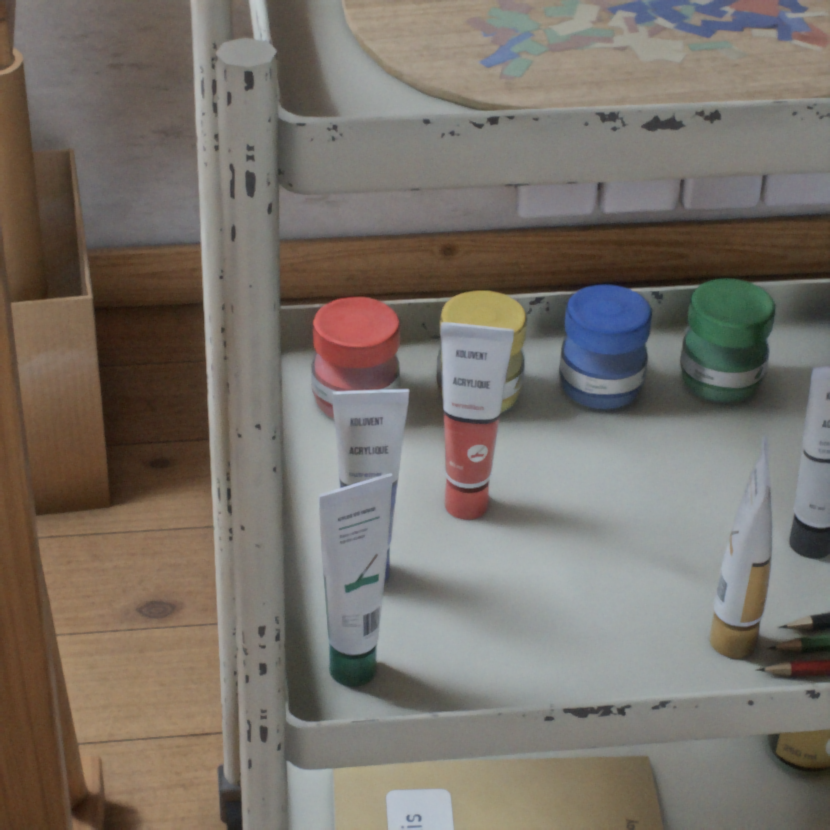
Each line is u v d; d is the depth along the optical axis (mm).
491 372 1040
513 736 960
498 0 863
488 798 1333
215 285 1180
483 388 1045
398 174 750
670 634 1034
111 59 1877
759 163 768
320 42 839
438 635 1028
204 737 1589
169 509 1803
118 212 1984
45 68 1873
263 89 706
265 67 701
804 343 1240
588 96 800
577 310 1158
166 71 1892
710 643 1030
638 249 2083
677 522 1103
